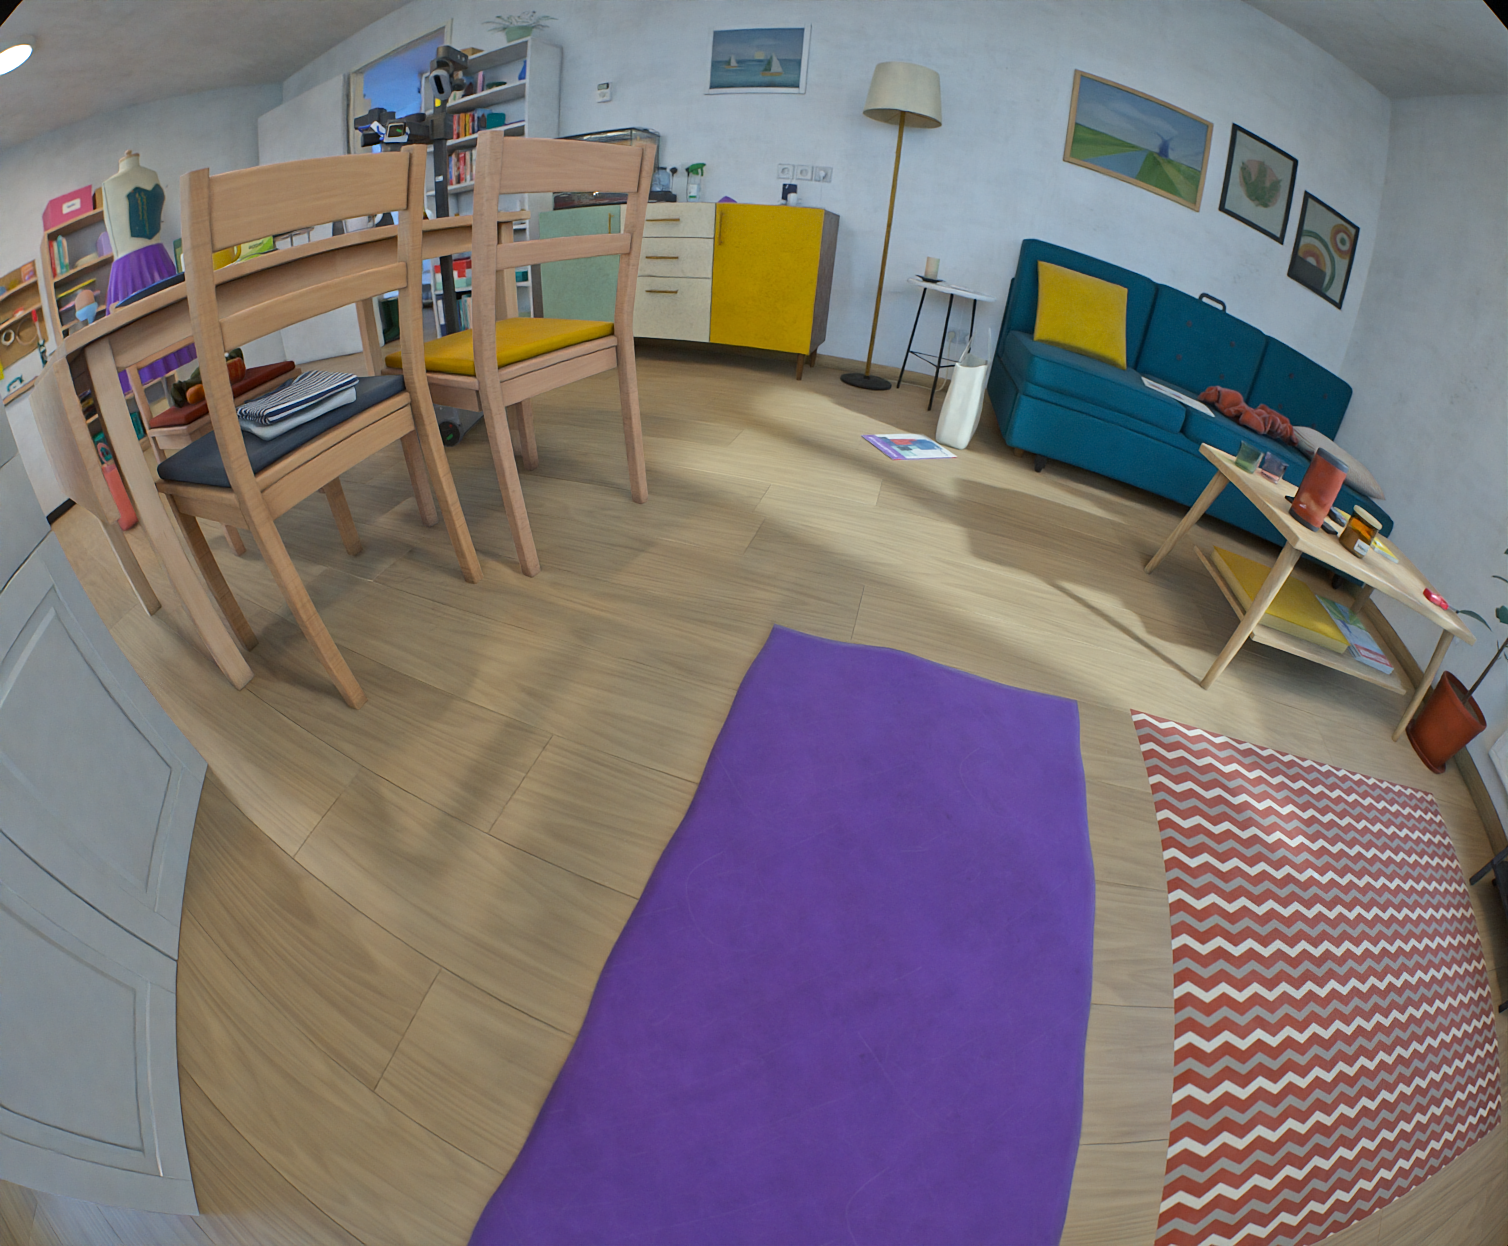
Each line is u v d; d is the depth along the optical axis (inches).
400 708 31.65
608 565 44.85
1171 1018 18.77
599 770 29.96
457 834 25.77
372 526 48.44
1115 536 57.78
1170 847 26.77
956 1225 12.60
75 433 12.60
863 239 82.82
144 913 14.33
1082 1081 16.95
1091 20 39.06
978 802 29.48
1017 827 28.12
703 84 67.97
